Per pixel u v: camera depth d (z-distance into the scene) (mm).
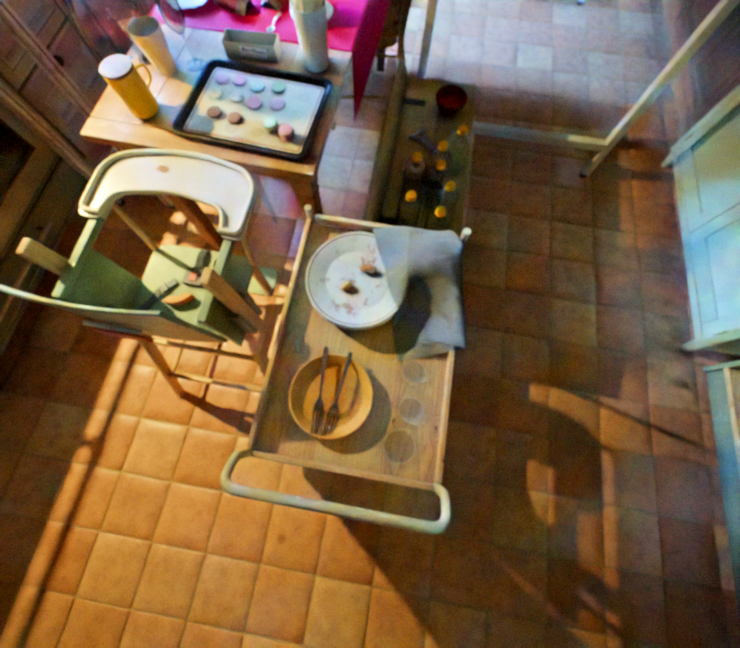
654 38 2192
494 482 1389
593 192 1825
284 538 1322
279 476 1390
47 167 1502
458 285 777
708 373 1512
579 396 1491
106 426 1447
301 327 810
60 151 1442
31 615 1245
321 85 1031
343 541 1320
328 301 795
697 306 1491
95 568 1290
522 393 1495
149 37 931
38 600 1259
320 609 1253
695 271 1530
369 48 1311
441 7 2270
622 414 1469
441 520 572
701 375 1521
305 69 1056
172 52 1077
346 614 1248
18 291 657
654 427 1452
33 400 1479
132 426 1448
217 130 974
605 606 1262
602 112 1992
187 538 1321
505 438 1438
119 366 1527
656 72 2093
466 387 1502
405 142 1337
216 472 1394
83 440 1430
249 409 1471
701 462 1410
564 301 1629
